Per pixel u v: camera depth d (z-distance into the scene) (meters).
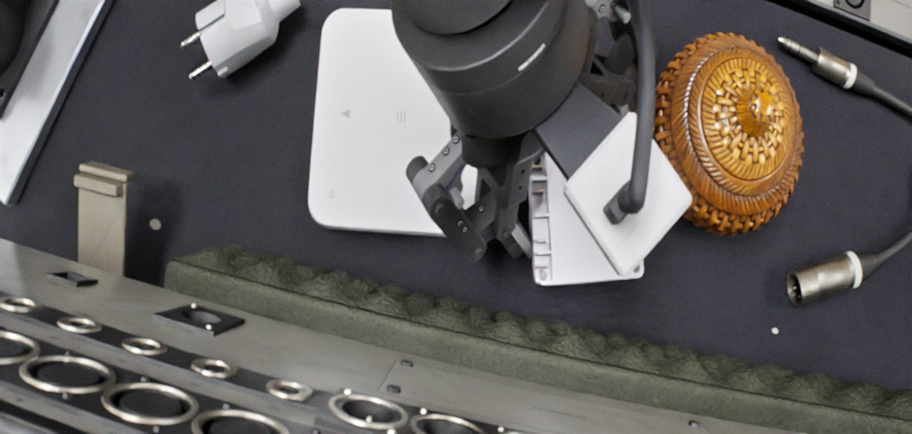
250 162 0.382
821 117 0.384
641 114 0.183
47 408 0.122
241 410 0.149
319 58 0.391
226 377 0.172
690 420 0.241
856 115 0.384
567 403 0.238
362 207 0.357
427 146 0.361
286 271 0.288
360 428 0.160
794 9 0.412
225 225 0.376
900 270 0.369
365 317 0.265
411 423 0.171
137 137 0.385
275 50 0.392
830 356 0.362
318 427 0.158
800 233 0.374
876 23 0.392
